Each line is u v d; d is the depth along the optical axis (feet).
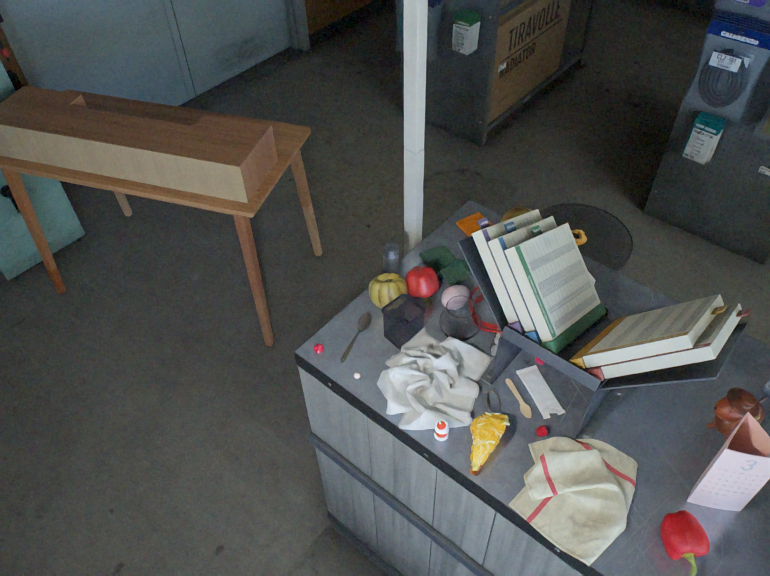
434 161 12.084
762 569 3.806
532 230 4.554
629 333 4.259
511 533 4.314
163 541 7.341
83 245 10.795
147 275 10.265
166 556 7.223
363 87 13.978
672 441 4.398
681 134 9.667
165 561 7.186
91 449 8.172
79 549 7.304
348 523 6.903
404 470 4.930
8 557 7.262
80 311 9.784
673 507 4.083
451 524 4.939
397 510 5.424
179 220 11.155
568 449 4.348
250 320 9.559
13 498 7.748
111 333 9.469
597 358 4.064
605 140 12.380
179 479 7.858
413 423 4.469
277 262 10.375
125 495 7.735
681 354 3.738
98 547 7.314
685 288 9.728
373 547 6.803
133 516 7.553
